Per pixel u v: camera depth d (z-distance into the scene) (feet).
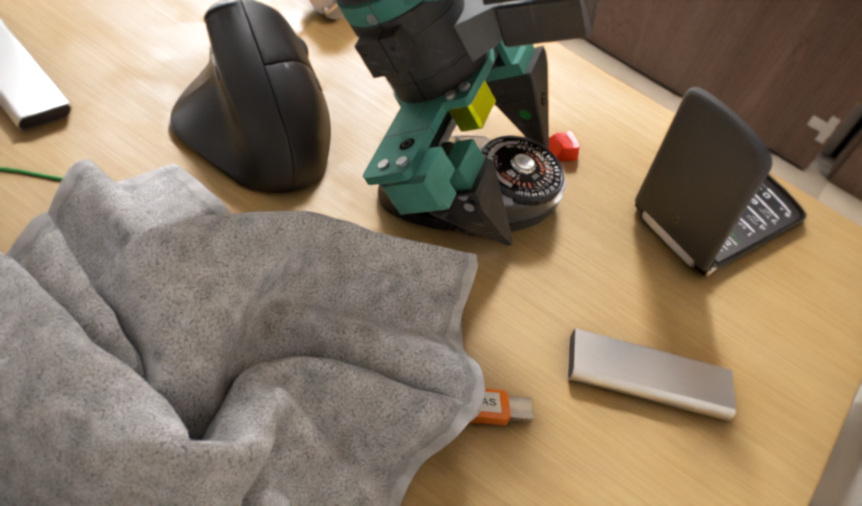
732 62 6.111
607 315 1.750
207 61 1.924
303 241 1.432
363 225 1.749
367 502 1.382
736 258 1.906
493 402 1.539
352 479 1.380
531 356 1.652
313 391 1.398
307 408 1.401
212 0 2.046
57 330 1.278
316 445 1.354
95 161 1.696
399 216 1.770
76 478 1.214
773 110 6.141
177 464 1.175
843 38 5.644
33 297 1.311
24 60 1.759
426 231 1.776
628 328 1.743
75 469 1.213
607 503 1.506
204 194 1.581
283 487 1.328
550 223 1.864
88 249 1.521
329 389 1.398
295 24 2.061
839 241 2.032
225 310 1.317
